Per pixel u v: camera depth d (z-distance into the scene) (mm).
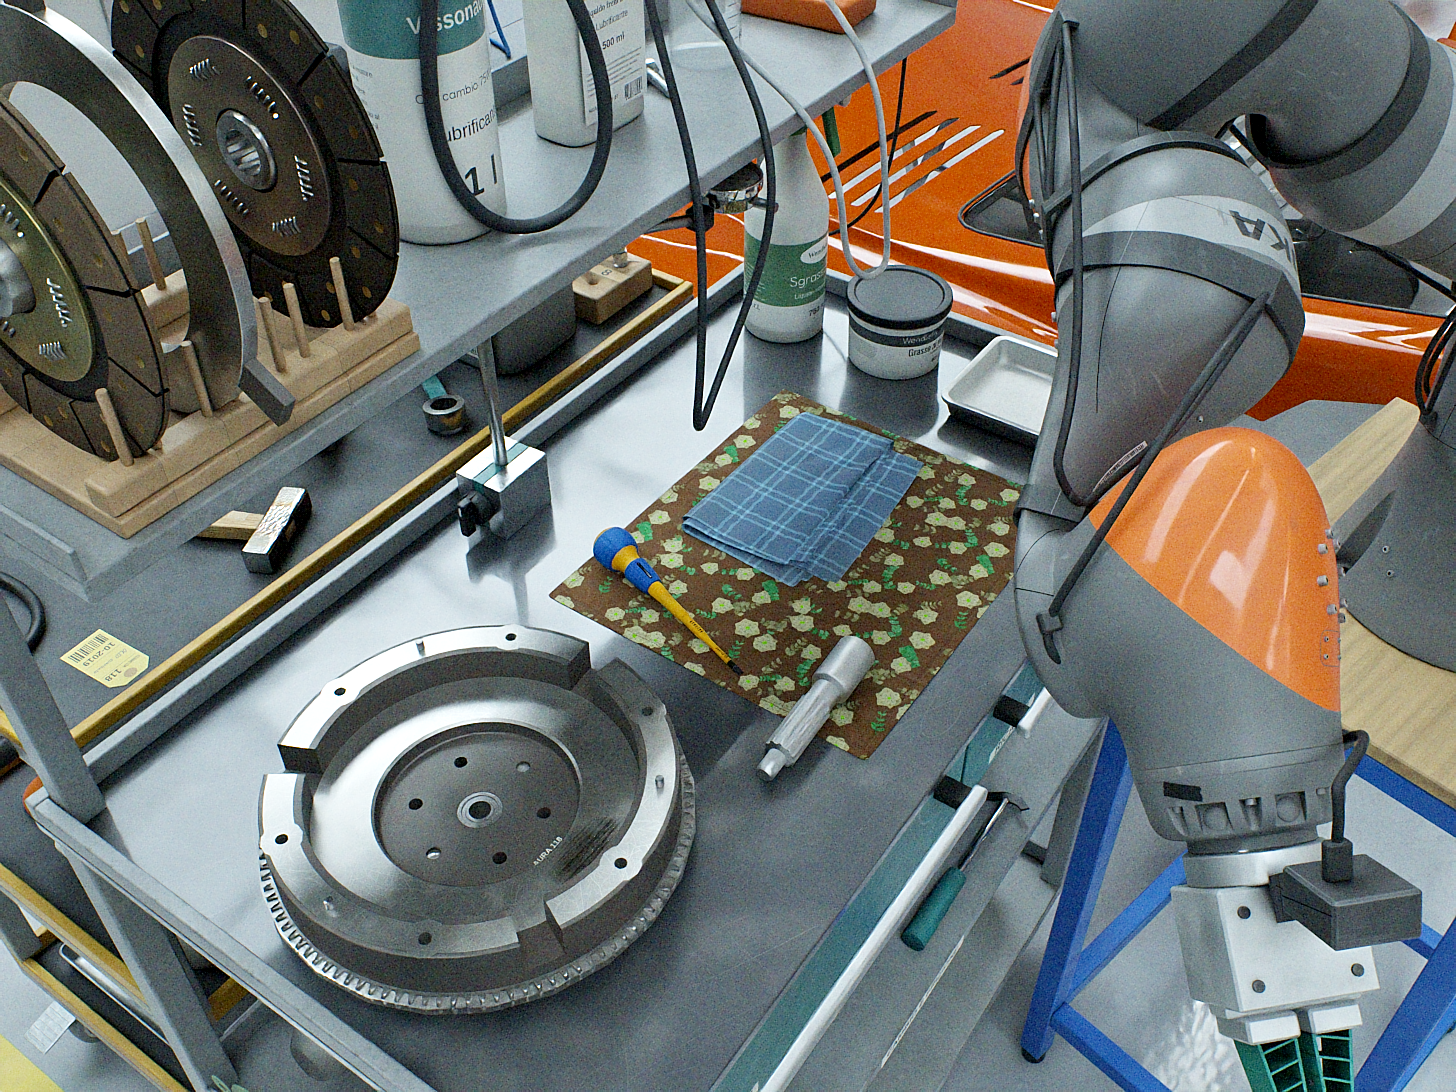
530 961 850
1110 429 769
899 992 1315
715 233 2316
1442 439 1133
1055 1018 1691
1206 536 661
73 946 1424
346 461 1339
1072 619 702
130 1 739
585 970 862
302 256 785
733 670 1078
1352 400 1822
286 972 886
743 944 901
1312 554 666
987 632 1114
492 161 898
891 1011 1300
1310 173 910
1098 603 688
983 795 1023
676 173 988
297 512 1253
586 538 1198
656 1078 833
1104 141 857
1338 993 656
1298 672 657
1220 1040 1812
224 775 1005
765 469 1252
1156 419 770
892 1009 1302
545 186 973
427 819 944
